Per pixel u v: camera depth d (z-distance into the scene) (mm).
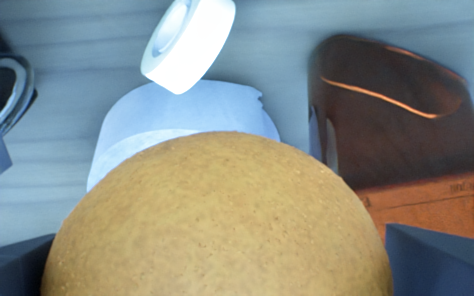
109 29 438
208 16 382
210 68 454
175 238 84
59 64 456
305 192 92
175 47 379
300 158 97
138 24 436
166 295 83
